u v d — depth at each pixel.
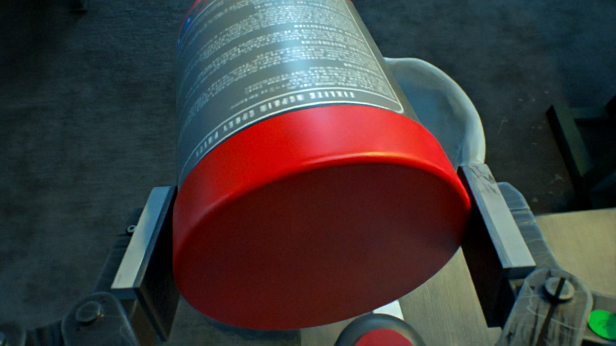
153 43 1.624
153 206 0.120
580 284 0.087
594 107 1.421
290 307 0.129
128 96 1.518
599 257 0.425
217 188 0.093
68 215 1.323
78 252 1.270
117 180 1.372
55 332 0.097
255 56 0.117
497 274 0.097
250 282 0.114
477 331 0.397
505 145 1.399
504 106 1.466
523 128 1.426
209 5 0.145
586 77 1.513
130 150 1.420
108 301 0.096
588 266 0.421
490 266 0.102
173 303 0.118
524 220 0.108
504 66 1.541
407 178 0.096
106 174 1.383
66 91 1.534
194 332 1.164
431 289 0.415
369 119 0.098
